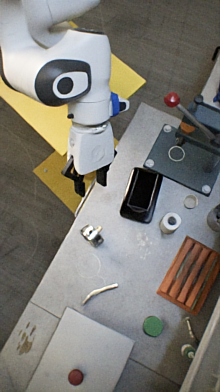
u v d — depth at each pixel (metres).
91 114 0.686
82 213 0.961
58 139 0.998
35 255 1.761
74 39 0.615
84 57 0.622
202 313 0.860
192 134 0.838
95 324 0.773
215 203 0.956
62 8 0.721
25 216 1.832
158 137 1.016
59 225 1.810
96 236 0.878
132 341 0.758
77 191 0.795
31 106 1.038
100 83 0.664
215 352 0.542
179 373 0.815
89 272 0.906
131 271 0.903
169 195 0.969
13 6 0.606
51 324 0.865
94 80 0.652
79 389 0.728
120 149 1.022
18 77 0.625
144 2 2.304
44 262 1.747
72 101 0.643
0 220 1.830
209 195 0.954
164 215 0.950
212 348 0.544
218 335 0.550
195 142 0.838
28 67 0.601
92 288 0.892
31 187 1.887
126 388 0.808
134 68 2.125
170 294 0.852
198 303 0.842
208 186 0.958
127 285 0.891
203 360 0.538
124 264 0.910
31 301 0.886
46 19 0.729
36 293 0.892
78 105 0.680
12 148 1.971
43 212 1.837
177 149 1.001
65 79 0.596
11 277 1.727
